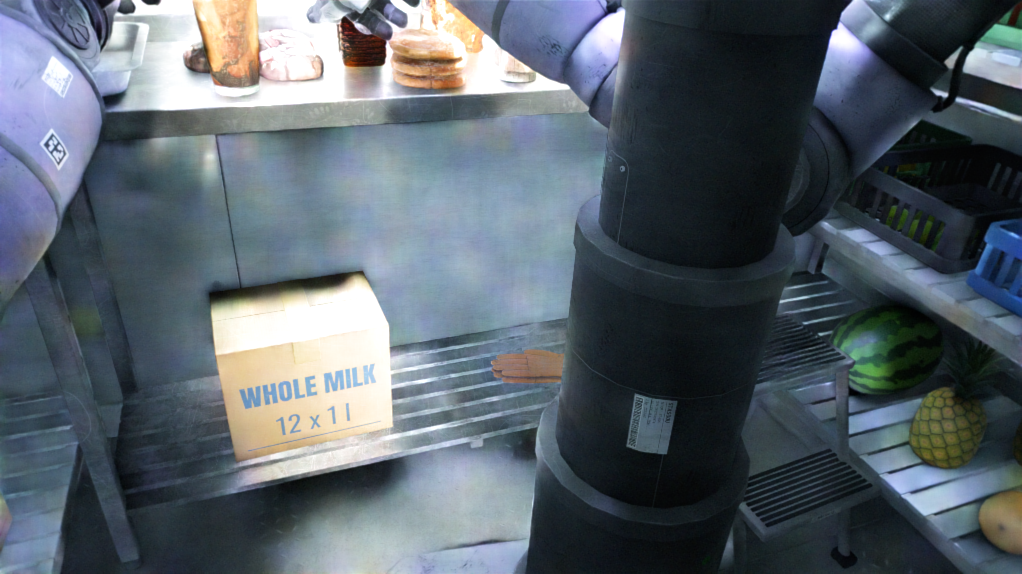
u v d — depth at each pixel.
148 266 1.417
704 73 0.327
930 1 0.471
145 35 1.068
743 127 0.335
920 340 1.487
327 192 1.473
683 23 0.320
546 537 0.509
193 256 1.439
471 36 1.245
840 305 1.926
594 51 0.596
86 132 0.497
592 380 0.429
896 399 1.580
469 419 1.464
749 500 1.238
